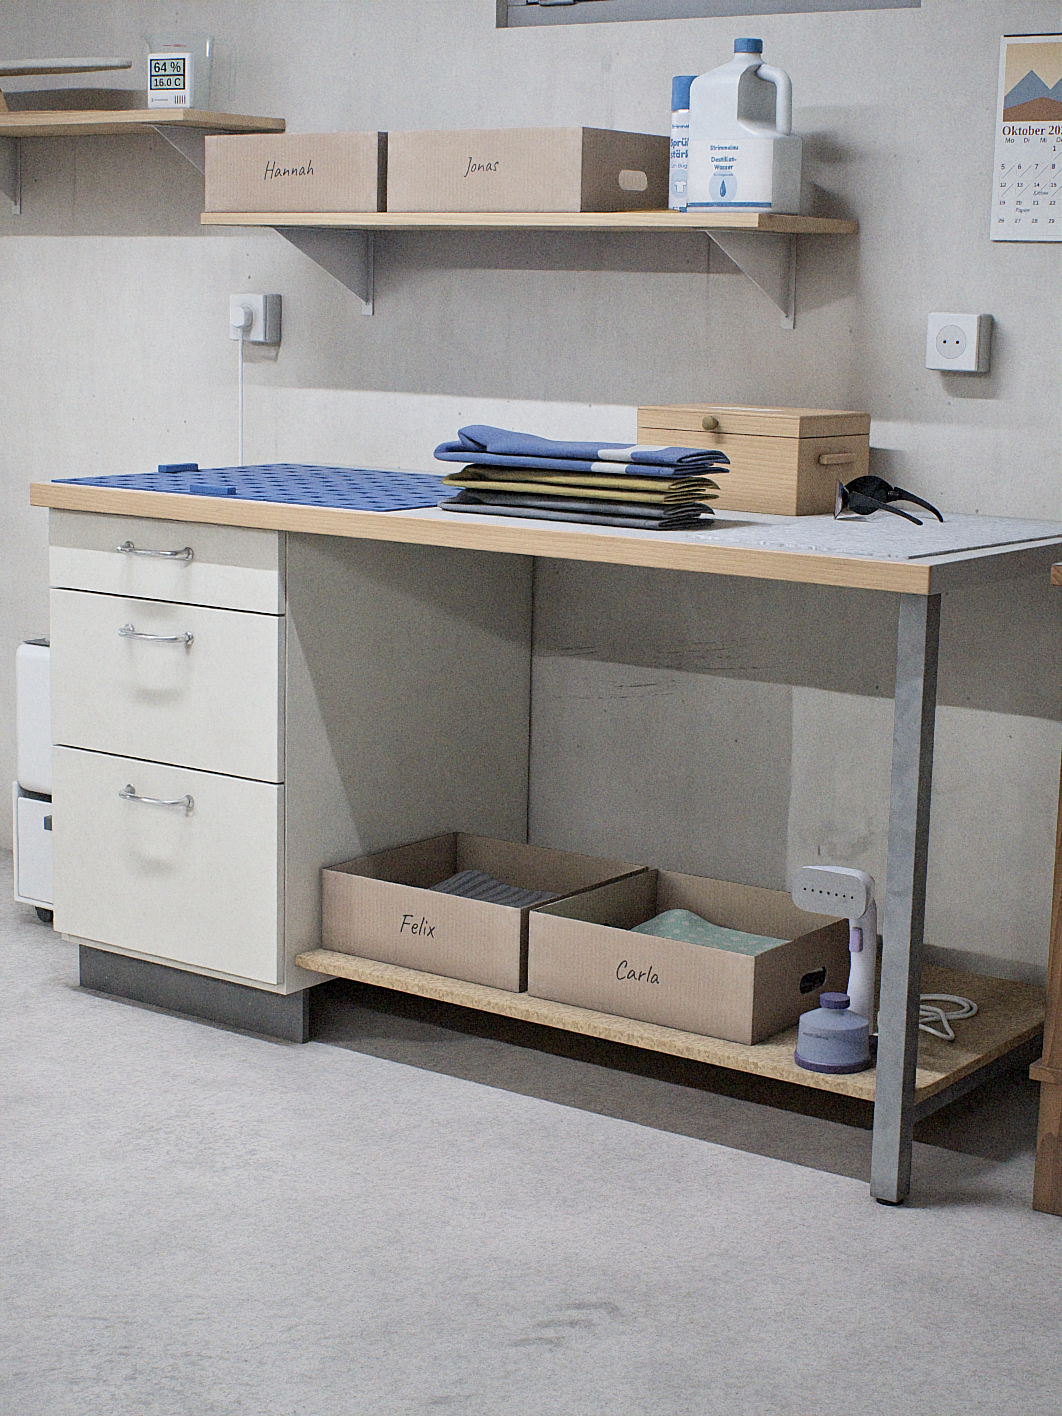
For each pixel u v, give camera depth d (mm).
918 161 3688
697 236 3931
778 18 3795
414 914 3712
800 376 3855
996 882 3768
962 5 3613
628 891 3797
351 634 3815
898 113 3697
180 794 3837
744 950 3637
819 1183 3283
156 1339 2750
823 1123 3522
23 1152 3330
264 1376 2664
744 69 3608
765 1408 2614
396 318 4311
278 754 3709
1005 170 3603
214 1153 3345
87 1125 3443
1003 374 3653
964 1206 3209
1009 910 3761
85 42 4667
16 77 4788
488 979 3644
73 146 4720
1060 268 3578
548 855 3983
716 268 3919
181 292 4603
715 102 3629
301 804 3764
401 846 3984
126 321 4696
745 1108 3580
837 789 3912
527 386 4165
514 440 3506
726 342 3925
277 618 3671
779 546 3171
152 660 3835
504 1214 3150
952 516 3606
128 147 4636
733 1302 2889
